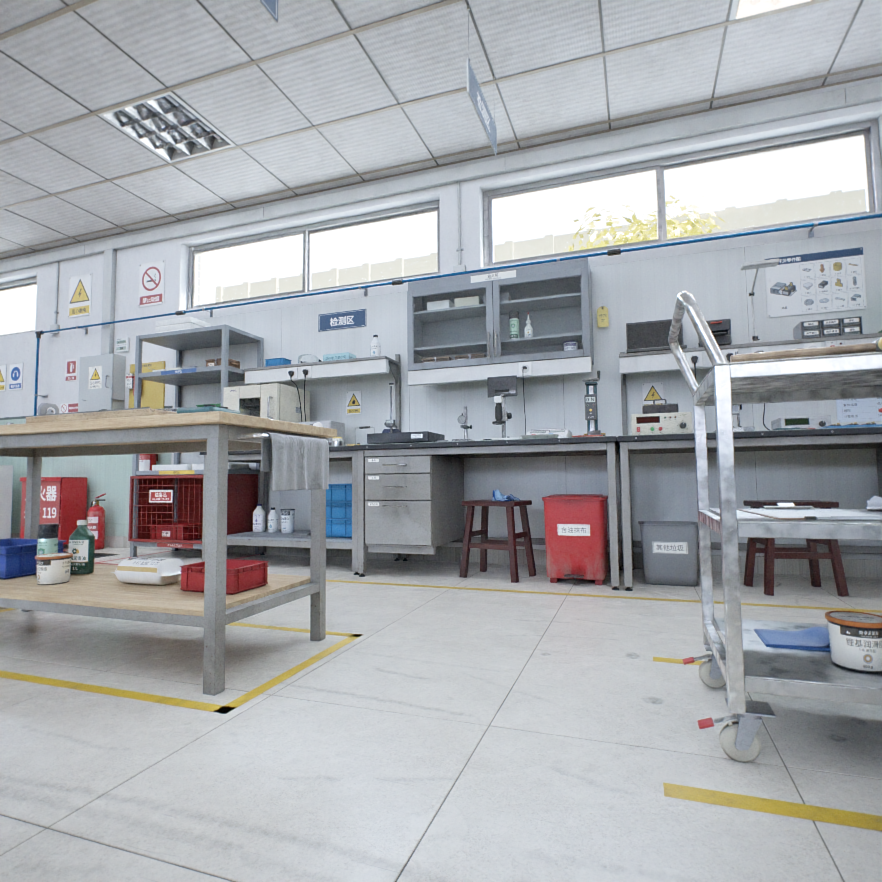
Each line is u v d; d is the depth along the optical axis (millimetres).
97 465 4997
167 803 981
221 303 4766
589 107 3420
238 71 3082
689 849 845
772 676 1073
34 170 4027
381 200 4192
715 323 3120
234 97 3289
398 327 4079
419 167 4057
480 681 1561
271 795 1004
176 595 1712
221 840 879
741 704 1080
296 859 833
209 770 1093
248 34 2824
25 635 2077
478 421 3831
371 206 4221
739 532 1099
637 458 3472
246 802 983
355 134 3659
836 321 2949
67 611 1672
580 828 900
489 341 3515
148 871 809
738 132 3393
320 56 2980
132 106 3409
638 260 3544
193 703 1424
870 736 1200
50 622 2269
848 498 3089
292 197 4460
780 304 3255
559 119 3531
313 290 4491
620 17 2747
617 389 3537
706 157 3546
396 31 2818
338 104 3365
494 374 3540
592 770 1078
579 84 3216
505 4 2664
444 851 848
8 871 811
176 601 1626
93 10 2665
